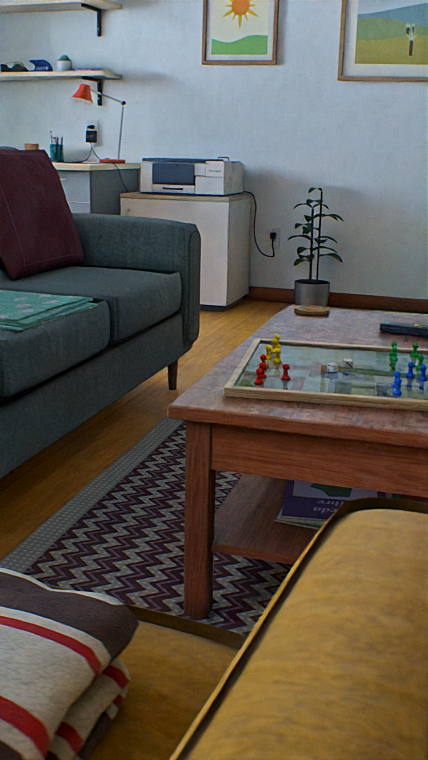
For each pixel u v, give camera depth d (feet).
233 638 2.335
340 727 1.139
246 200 14.637
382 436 4.256
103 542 5.884
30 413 6.111
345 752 1.091
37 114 15.876
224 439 4.623
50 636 1.705
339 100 14.138
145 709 1.948
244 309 14.574
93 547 5.805
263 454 4.579
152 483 6.941
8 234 8.013
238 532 5.036
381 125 14.035
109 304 7.200
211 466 4.689
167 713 1.949
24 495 6.656
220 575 5.468
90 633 1.769
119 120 15.413
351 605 1.461
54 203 8.608
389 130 14.017
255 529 5.082
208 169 13.694
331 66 14.033
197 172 13.763
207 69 14.680
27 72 14.823
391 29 13.549
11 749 1.411
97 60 15.244
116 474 7.111
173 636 2.298
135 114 15.291
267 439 4.549
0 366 5.667
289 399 4.670
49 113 15.797
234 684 1.309
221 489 6.852
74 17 15.165
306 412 4.482
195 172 13.774
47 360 6.099
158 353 8.576
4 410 5.781
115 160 14.853
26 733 1.457
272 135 14.635
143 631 2.306
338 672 1.265
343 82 14.041
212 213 13.747
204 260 13.998
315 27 13.946
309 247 14.947
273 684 1.252
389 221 14.405
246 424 4.455
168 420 8.547
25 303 6.578
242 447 4.604
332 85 14.108
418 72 13.595
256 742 1.117
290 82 14.306
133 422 8.488
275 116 14.534
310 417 4.400
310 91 14.244
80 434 8.097
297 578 1.658
